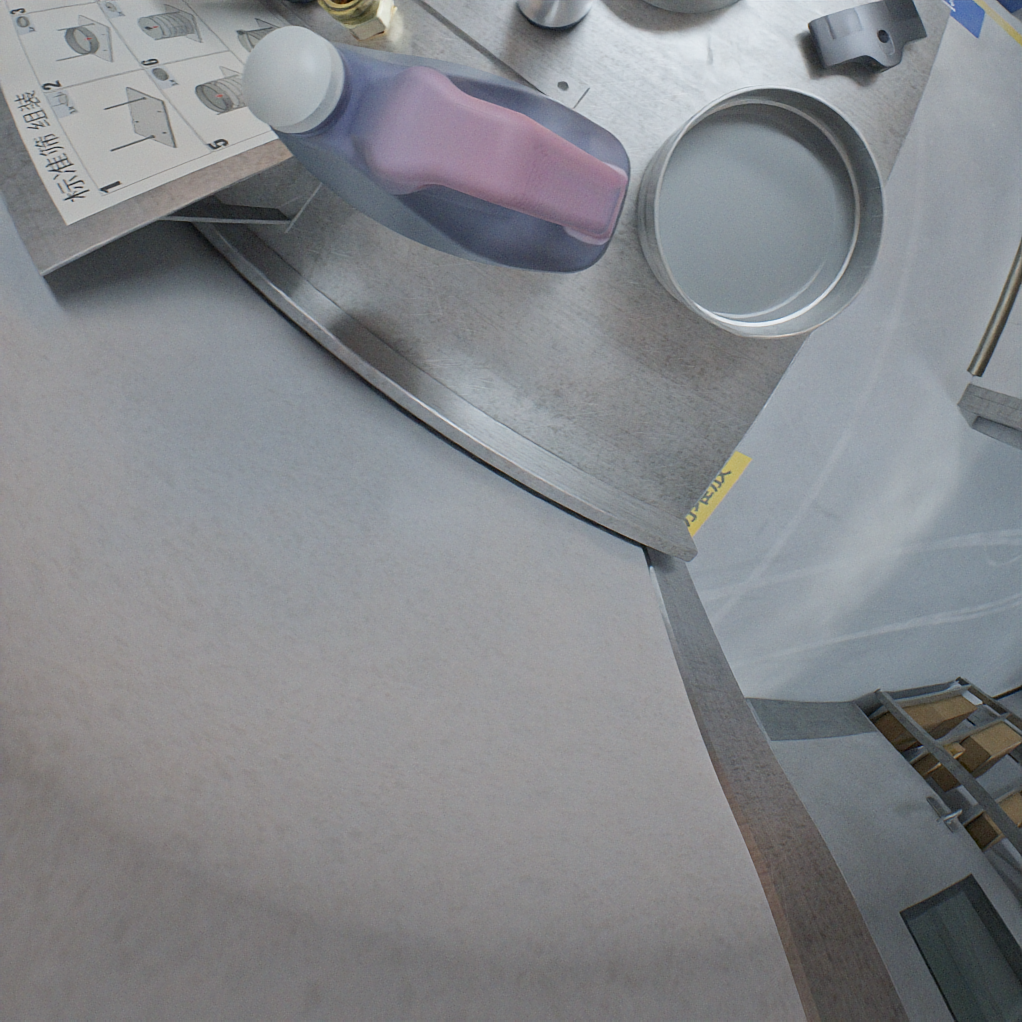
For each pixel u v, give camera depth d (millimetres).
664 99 490
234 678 65
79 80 255
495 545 266
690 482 407
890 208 1296
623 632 221
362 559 188
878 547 1050
